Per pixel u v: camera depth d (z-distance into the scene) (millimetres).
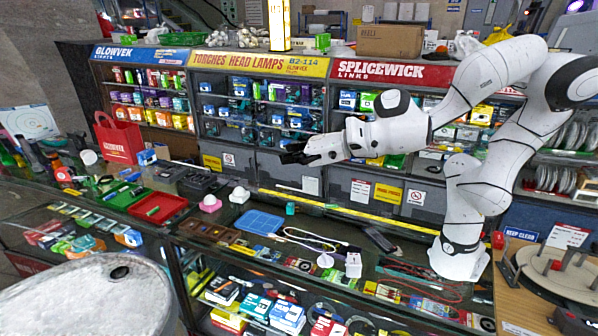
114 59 3128
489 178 858
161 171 1673
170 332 1063
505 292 982
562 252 1087
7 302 1151
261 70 2505
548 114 812
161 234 1297
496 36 2349
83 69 3367
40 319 1077
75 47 3264
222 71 2640
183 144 3229
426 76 2067
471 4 7785
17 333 1049
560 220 2042
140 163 1797
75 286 1181
